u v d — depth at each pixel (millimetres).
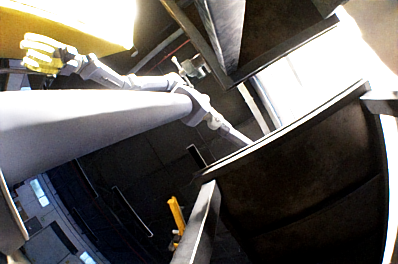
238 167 782
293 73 1423
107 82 562
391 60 321
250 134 4155
